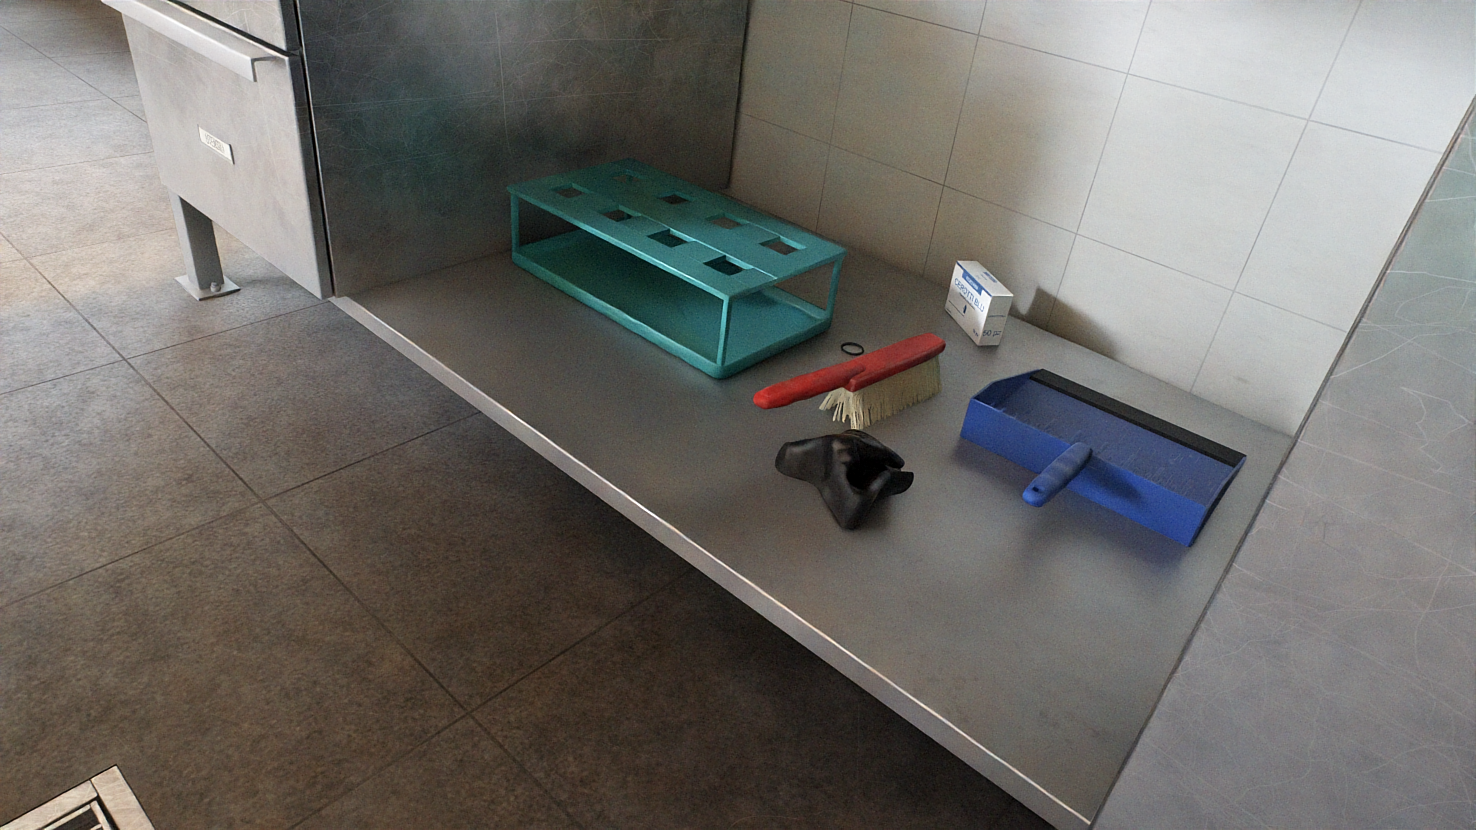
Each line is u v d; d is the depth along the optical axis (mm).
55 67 2318
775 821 795
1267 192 1035
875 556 819
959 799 831
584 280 1203
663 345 1075
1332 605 433
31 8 2761
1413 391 381
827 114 1395
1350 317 1023
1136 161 1119
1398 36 912
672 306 1167
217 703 835
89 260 1501
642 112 1335
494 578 1001
